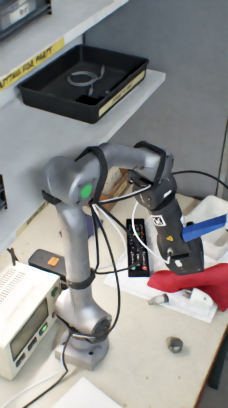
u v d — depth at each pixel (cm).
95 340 106.6
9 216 93.0
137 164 96.5
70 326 112.4
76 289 101.0
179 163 155.4
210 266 134.9
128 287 129.4
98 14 94.7
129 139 158.5
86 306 105.2
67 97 125.6
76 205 85.0
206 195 157.9
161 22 132.6
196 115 143.6
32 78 124.0
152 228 145.9
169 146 153.5
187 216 141.3
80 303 104.2
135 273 130.7
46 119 118.5
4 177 101.8
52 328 120.2
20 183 100.4
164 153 99.5
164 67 139.5
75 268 97.5
